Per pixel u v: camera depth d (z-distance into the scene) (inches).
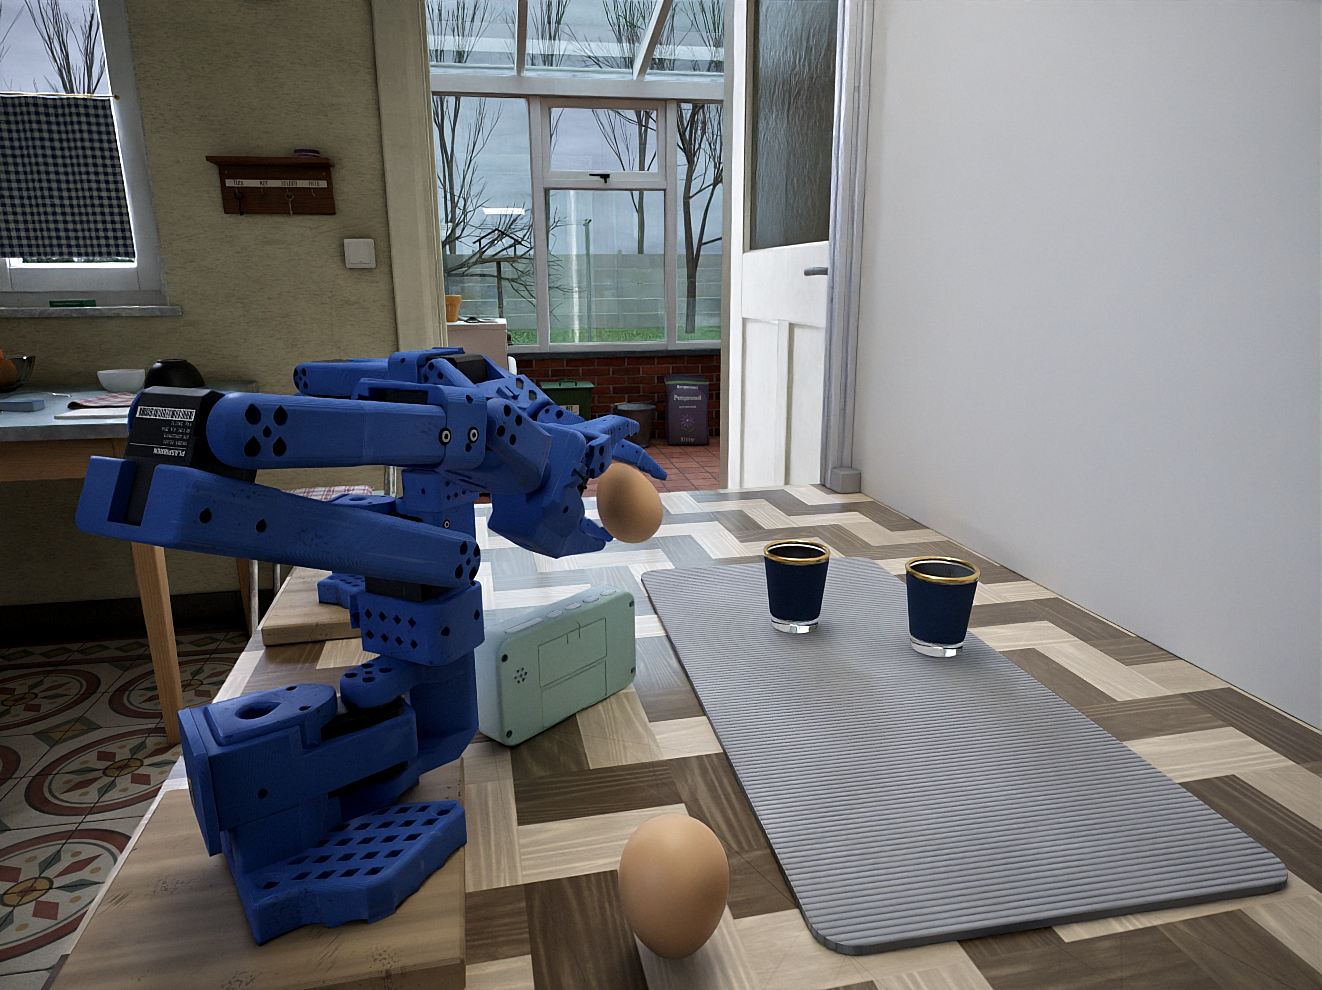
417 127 95.92
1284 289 19.11
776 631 24.13
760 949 12.83
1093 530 25.49
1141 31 22.62
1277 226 19.19
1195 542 21.89
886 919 13.19
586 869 14.61
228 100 92.34
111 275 98.14
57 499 98.71
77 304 94.62
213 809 12.06
